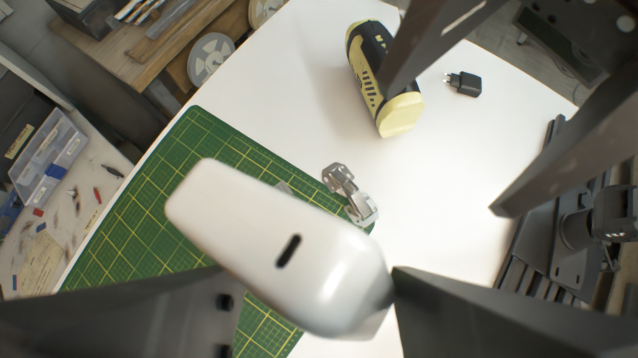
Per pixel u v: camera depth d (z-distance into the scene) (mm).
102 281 429
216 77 567
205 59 711
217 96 549
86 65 932
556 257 350
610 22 59
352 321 57
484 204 443
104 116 1141
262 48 587
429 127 498
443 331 59
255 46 590
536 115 496
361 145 493
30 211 572
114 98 1144
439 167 471
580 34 71
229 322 89
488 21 1714
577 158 53
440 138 490
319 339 390
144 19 635
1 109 627
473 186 456
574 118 72
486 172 462
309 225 60
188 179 83
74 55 863
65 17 623
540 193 62
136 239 454
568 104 502
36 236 546
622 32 57
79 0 566
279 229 62
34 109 576
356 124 508
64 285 428
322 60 564
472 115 503
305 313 50
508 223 429
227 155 499
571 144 55
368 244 57
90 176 593
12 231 555
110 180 585
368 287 58
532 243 371
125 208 476
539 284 355
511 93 517
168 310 50
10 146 552
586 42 71
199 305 66
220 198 74
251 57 579
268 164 488
